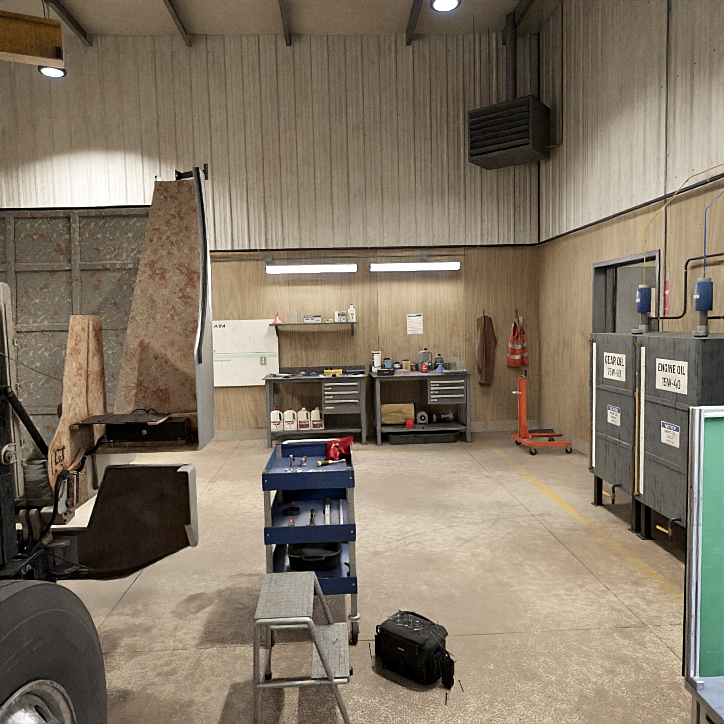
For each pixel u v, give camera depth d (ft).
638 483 13.547
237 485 18.960
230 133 25.322
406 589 11.382
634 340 13.603
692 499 3.944
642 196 17.429
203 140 25.289
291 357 26.125
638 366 13.398
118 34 24.710
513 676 8.551
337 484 9.429
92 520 8.446
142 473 8.436
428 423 25.828
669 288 16.162
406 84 25.514
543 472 19.596
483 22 24.487
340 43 25.251
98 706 5.321
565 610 10.420
